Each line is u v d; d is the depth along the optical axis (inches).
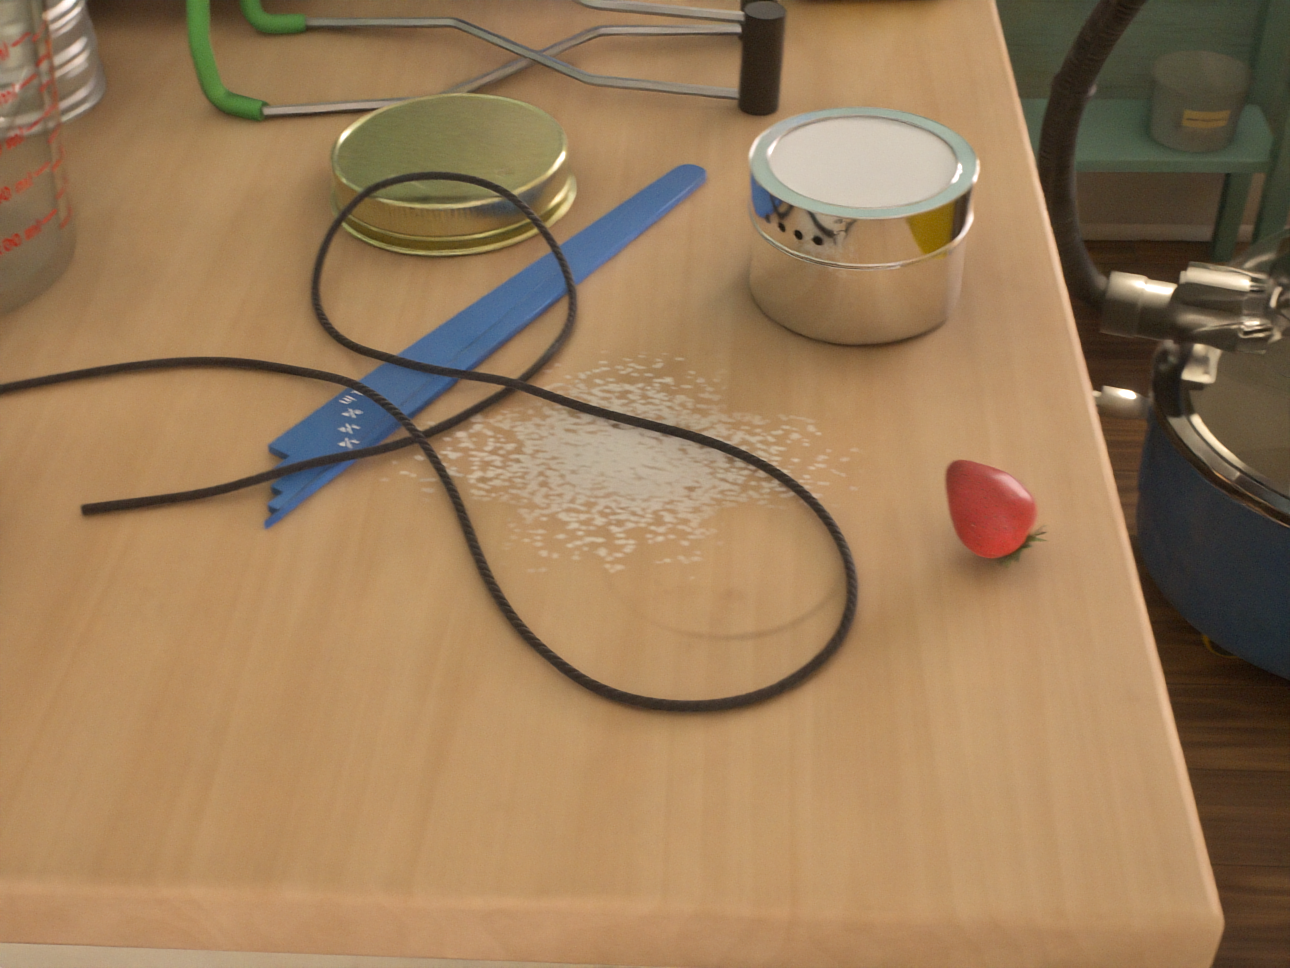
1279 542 54.88
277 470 18.67
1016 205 23.13
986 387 19.95
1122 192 84.51
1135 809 15.07
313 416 19.60
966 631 16.84
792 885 14.52
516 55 27.06
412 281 22.00
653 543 17.95
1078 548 17.74
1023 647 16.65
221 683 16.51
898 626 16.91
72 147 25.01
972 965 14.66
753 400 19.86
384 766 15.65
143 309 21.63
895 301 20.19
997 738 15.75
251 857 14.88
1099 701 16.07
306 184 24.01
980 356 20.43
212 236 22.98
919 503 18.36
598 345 20.79
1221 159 74.59
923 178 20.10
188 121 25.57
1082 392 19.83
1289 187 74.61
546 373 20.36
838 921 14.37
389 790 15.43
